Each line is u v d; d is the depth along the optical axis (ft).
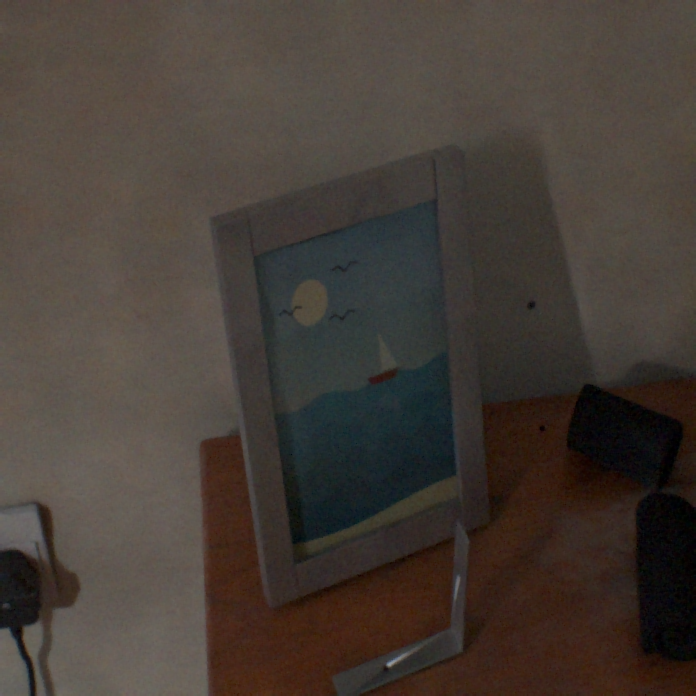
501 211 2.721
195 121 2.502
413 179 2.370
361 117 2.545
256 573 2.622
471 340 2.520
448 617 2.539
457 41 2.477
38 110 2.444
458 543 2.352
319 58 2.459
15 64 2.384
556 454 2.815
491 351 2.942
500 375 2.987
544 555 2.634
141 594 3.252
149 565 3.196
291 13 2.398
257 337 2.352
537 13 2.466
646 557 2.509
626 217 2.774
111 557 3.162
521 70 2.533
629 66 2.560
